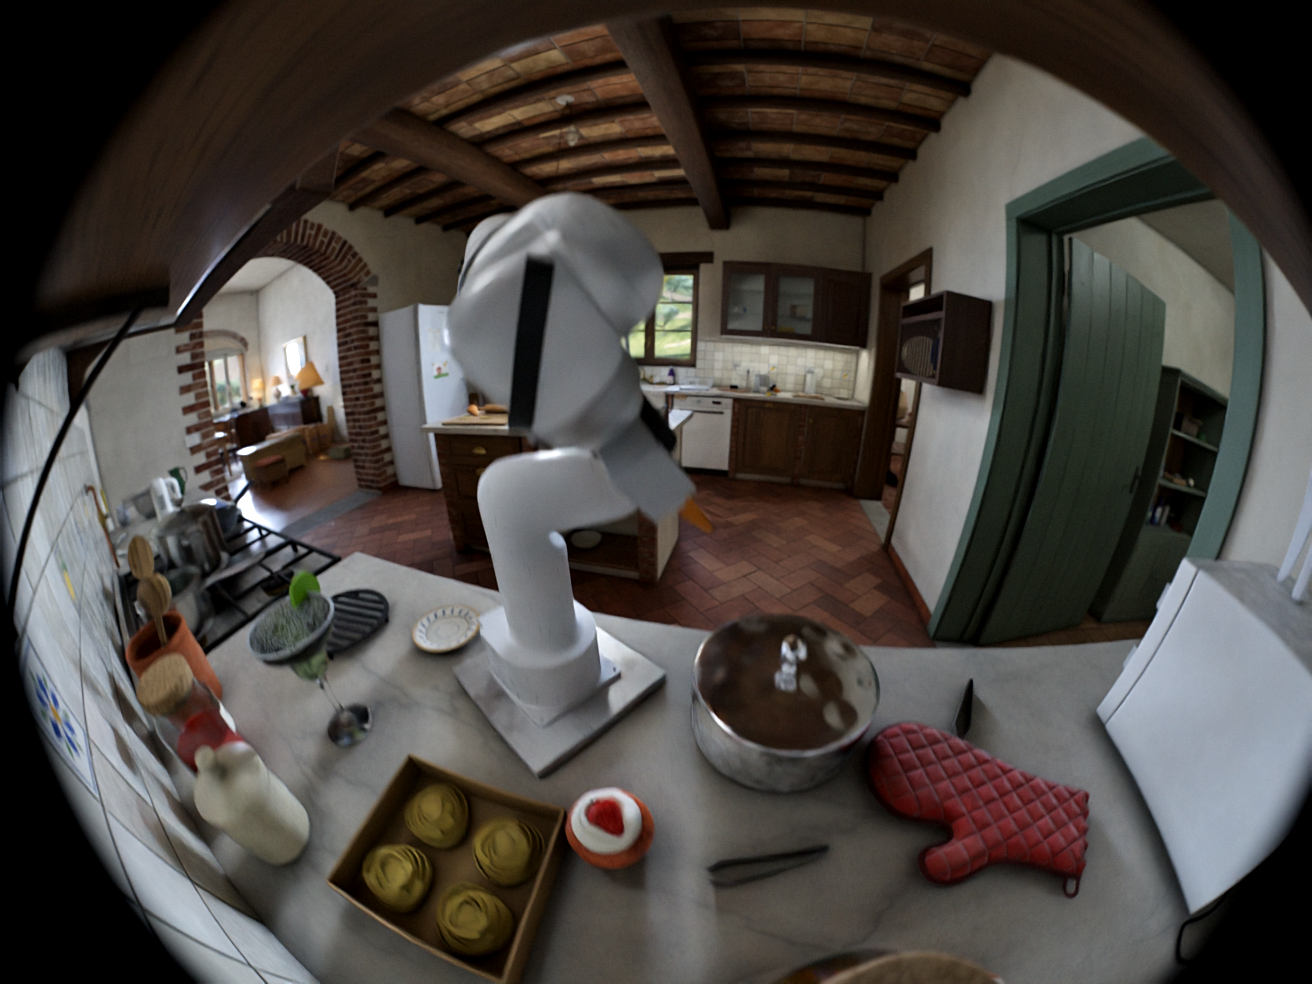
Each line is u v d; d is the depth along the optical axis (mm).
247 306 4819
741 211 3501
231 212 66
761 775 309
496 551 341
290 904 98
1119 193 464
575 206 166
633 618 1930
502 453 2065
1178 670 186
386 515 2892
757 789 326
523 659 374
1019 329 1143
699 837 277
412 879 175
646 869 245
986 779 269
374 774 274
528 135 1814
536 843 244
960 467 1671
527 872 217
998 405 1310
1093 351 1056
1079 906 105
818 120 1698
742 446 3866
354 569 632
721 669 378
